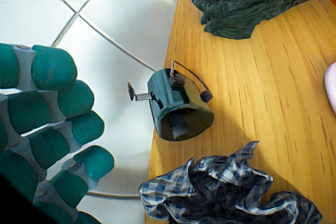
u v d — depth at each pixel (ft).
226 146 0.248
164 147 0.319
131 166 0.249
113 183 0.171
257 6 0.397
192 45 0.596
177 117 0.248
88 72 0.348
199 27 0.650
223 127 0.292
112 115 0.328
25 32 0.228
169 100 0.253
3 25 0.171
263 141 0.215
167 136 0.259
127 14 0.607
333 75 0.204
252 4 0.409
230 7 0.488
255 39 0.431
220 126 0.298
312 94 0.224
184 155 0.274
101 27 0.469
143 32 0.634
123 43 0.518
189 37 0.645
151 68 0.573
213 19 0.542
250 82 0.345
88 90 0.169
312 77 0.249
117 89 0.397
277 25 0.410
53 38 0.300
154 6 0.791
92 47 0.402
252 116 0.275
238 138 0.250
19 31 0.212
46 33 0.286
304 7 0.382
